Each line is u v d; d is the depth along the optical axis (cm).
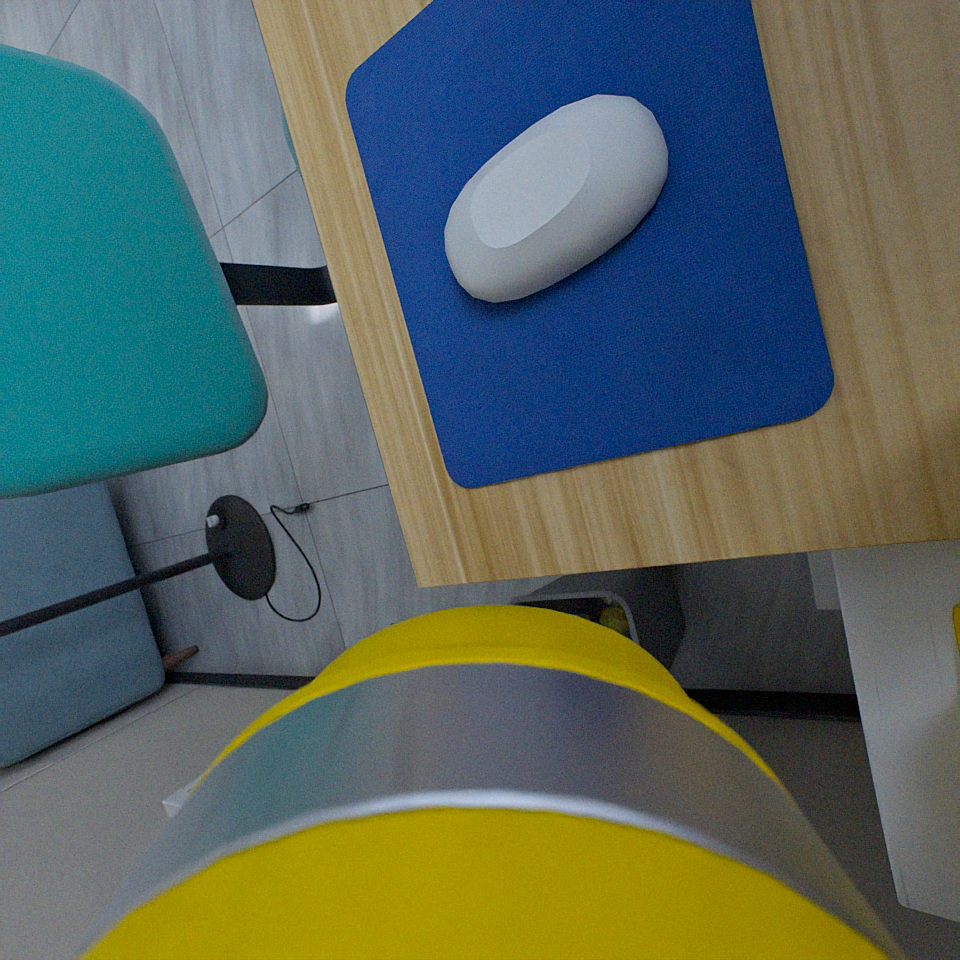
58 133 55.6
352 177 33.2
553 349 28.1
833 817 71.4
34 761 167.6
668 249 24.4
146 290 56.5
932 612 28.3
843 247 21.5
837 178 21.2
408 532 36.3
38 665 164.4
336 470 147.8
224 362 59.7
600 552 29.4
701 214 23.4
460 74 27.9
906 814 30.8
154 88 156.8
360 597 152.5
